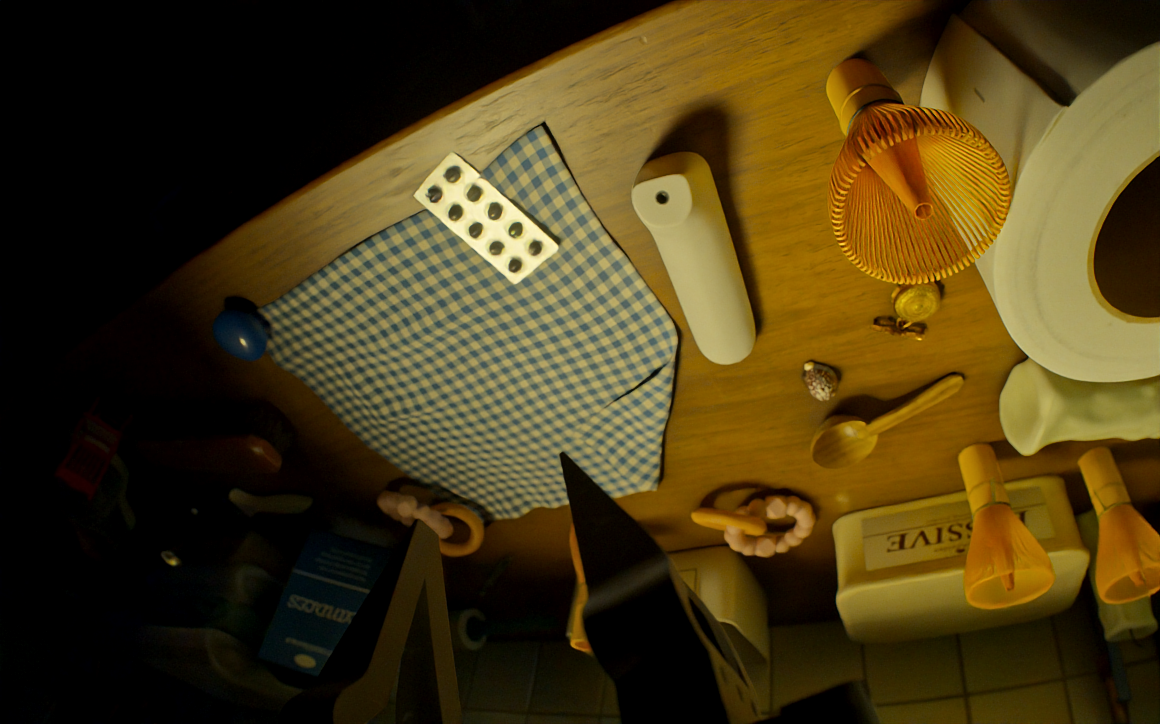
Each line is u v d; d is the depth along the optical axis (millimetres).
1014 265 189
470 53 841
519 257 351
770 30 243
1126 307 193
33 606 1511
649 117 284
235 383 498
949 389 364
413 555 177
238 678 630
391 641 153
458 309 391
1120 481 362
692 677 104
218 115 1293
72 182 1491
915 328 342
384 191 338
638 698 106
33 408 620
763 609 579
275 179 700
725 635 142
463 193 329
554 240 344
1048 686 473
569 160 308
